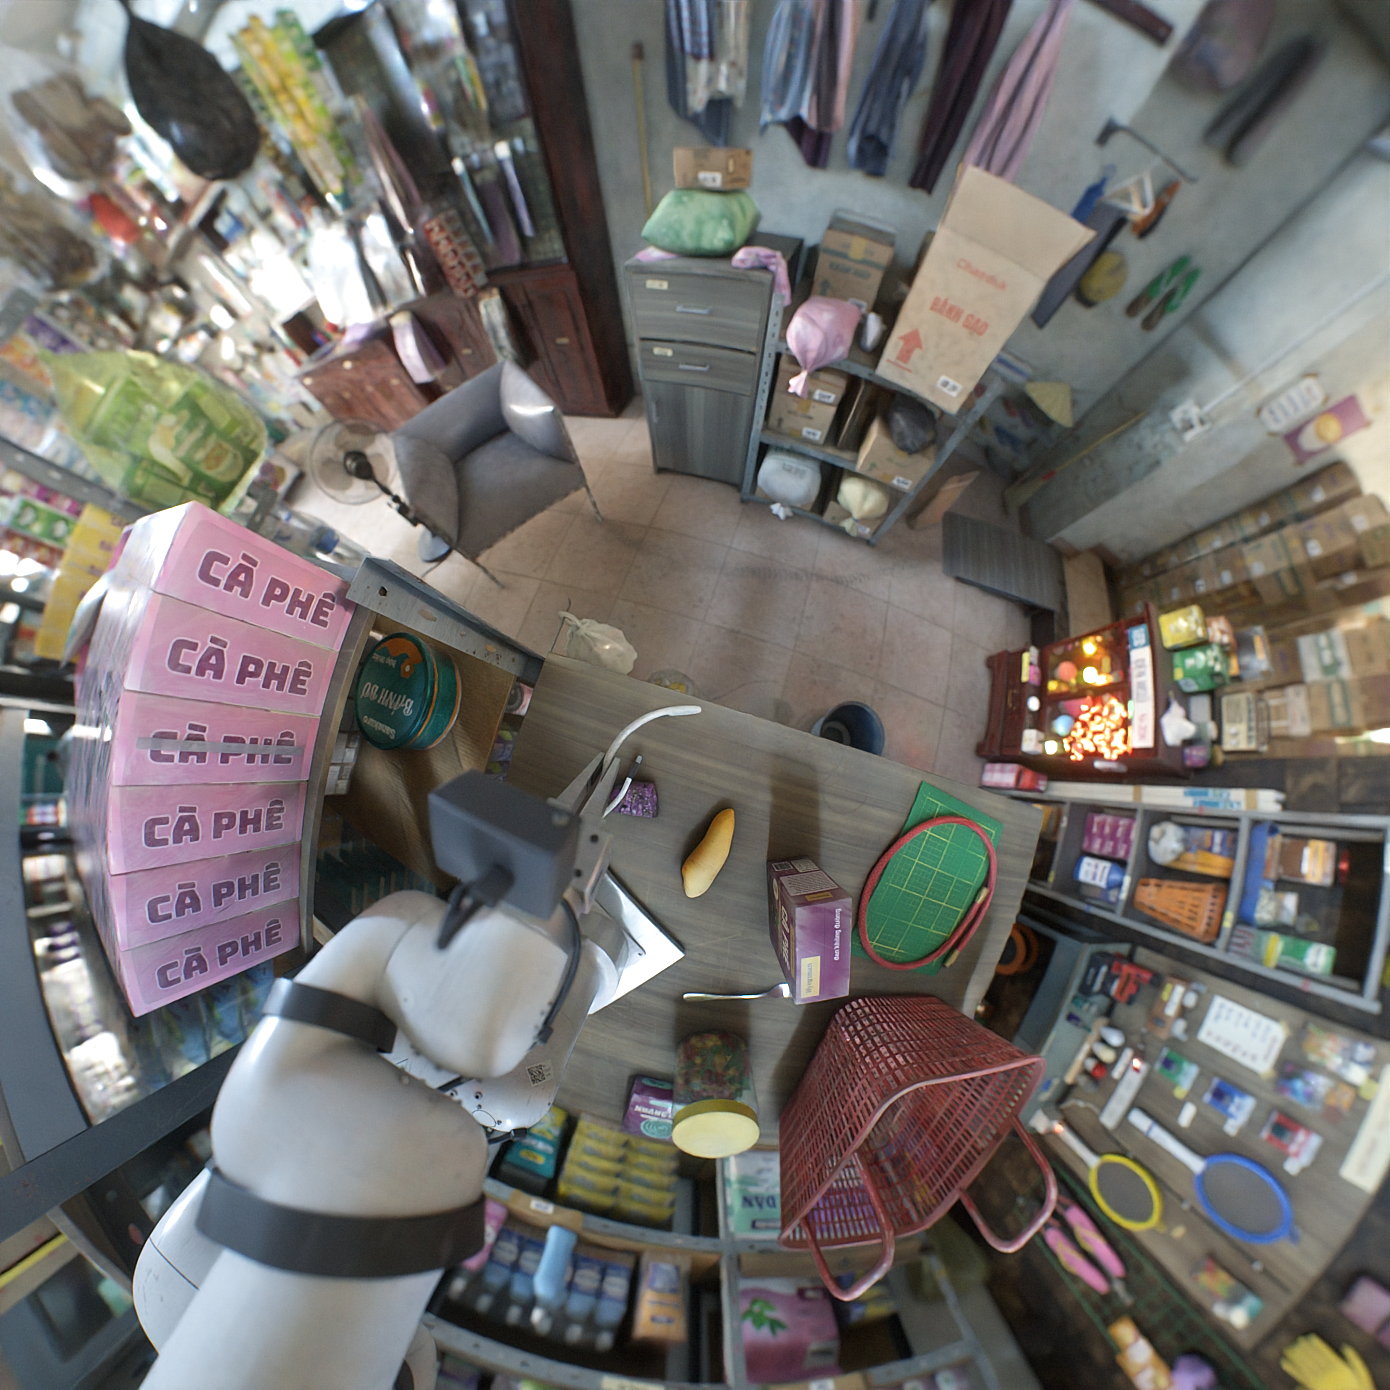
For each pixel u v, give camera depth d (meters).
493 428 1.112
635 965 0.394
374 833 0.433
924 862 0.424
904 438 0.826
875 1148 0.290
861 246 0.495
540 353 1.216
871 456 1.004
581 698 0.462
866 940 0.397
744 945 0.413
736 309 0.683
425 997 0.093
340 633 0.197
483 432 1.095
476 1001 0.102
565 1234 0.295
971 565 1.522
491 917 0.136
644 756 0.451
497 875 0.111
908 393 0.740
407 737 0.381
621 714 0.459
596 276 0.872
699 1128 0.236
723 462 1.435
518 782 0.445
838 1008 0.388
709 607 1.519
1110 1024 0.446
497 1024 0.099
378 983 0.091
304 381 1.051
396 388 1.308
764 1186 0.547
